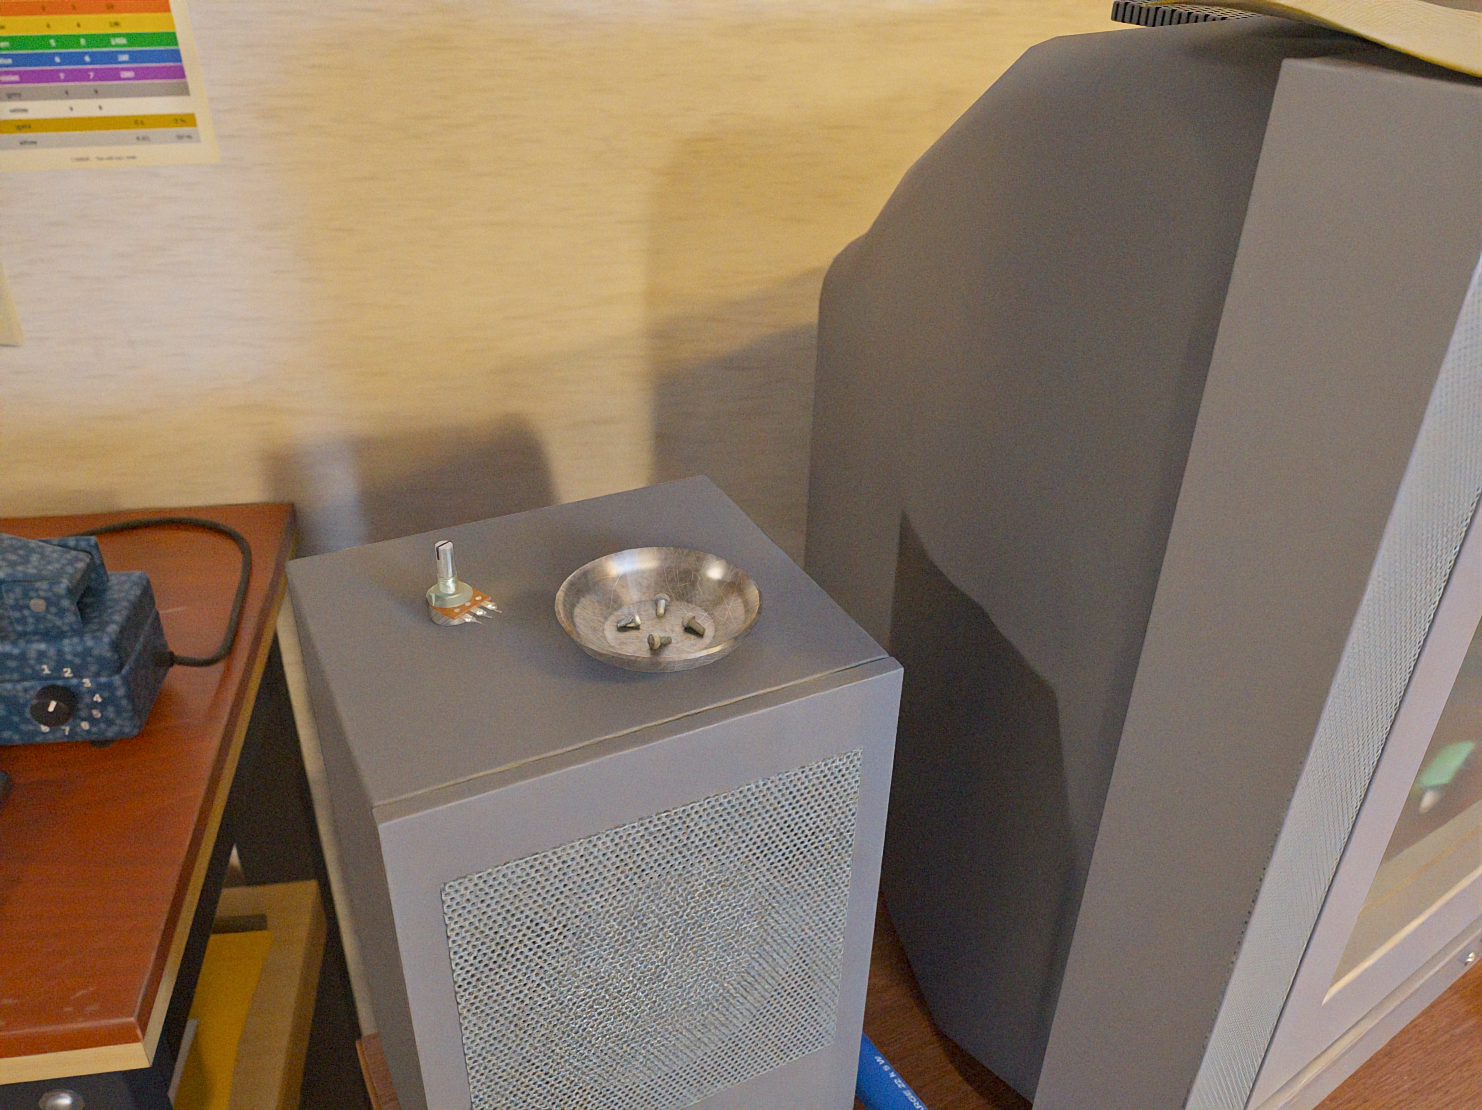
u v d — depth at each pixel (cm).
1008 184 42.6
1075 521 41.9
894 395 60.7
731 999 46.5
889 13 85.4
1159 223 35.6
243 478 95.6
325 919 112.6
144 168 82.9
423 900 37.1
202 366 90.5
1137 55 36.8
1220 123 33.6
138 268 86.2
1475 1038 63.0
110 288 86.6
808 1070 51.6
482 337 92.8
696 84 85.8
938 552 52.7
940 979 57.8
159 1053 66.8
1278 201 31.9
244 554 88.0
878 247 63.6
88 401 90.5
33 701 66.5
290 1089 95.4
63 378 89.3
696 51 84.6
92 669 67.2
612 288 92.4
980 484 47.5
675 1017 45.7
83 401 90.5
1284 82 30.8
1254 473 34.8
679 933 43.2
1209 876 40.6
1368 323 30.9
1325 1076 54.7
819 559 82.1
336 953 116.1
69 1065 56.1
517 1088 43.4
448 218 87.8
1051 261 40.0
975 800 51.4
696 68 85.2
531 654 42.2
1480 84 28.4
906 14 85.6
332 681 40.6
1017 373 43.3
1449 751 48.9
